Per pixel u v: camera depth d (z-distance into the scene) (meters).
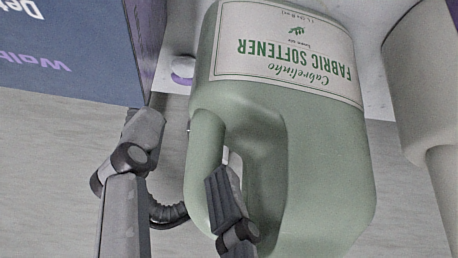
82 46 0.115
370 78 0.249
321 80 0.151
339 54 0.167
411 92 0.160
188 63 0.232
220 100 0.144
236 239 0.095
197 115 0.157
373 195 0.138
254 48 0.149
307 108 0.141
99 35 0.107
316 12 0.176
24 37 0.113
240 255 0.086
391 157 0.453
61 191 0.374
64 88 0.153
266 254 0.118
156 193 0.387
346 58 0.169
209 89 0.144
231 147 0.189
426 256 0.390
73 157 0.396
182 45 0.229
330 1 0.174
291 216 0.120
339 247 0.127
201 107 0.157
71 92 0.157
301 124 0.136
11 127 0.404
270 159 0.153
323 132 0.138
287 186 0.121
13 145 0.393
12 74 0.143
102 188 0.072
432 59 0.147
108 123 0.424
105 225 0.057
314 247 0.122
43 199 0.367
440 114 0.137
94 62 0.126
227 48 0.150
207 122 0.153
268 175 0.152
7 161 0.383
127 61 0.123
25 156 0.389
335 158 0.133
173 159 0.411
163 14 0.180
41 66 0.133
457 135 0.130
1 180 0.371
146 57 0.146
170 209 0.323
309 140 0.133
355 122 0.150
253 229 0.098
